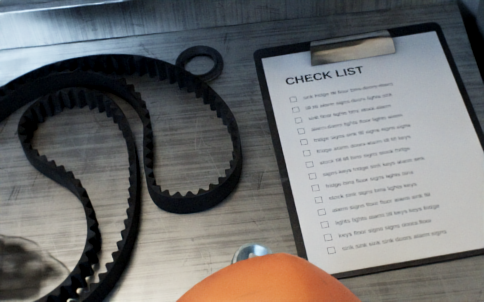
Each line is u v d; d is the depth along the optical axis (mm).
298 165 1021
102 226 993
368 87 1082
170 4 1124
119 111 1050
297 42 1138
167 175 1029
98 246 961
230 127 1031
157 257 966
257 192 1008
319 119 1058
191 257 964
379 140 1035
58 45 1158
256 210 994
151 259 965
